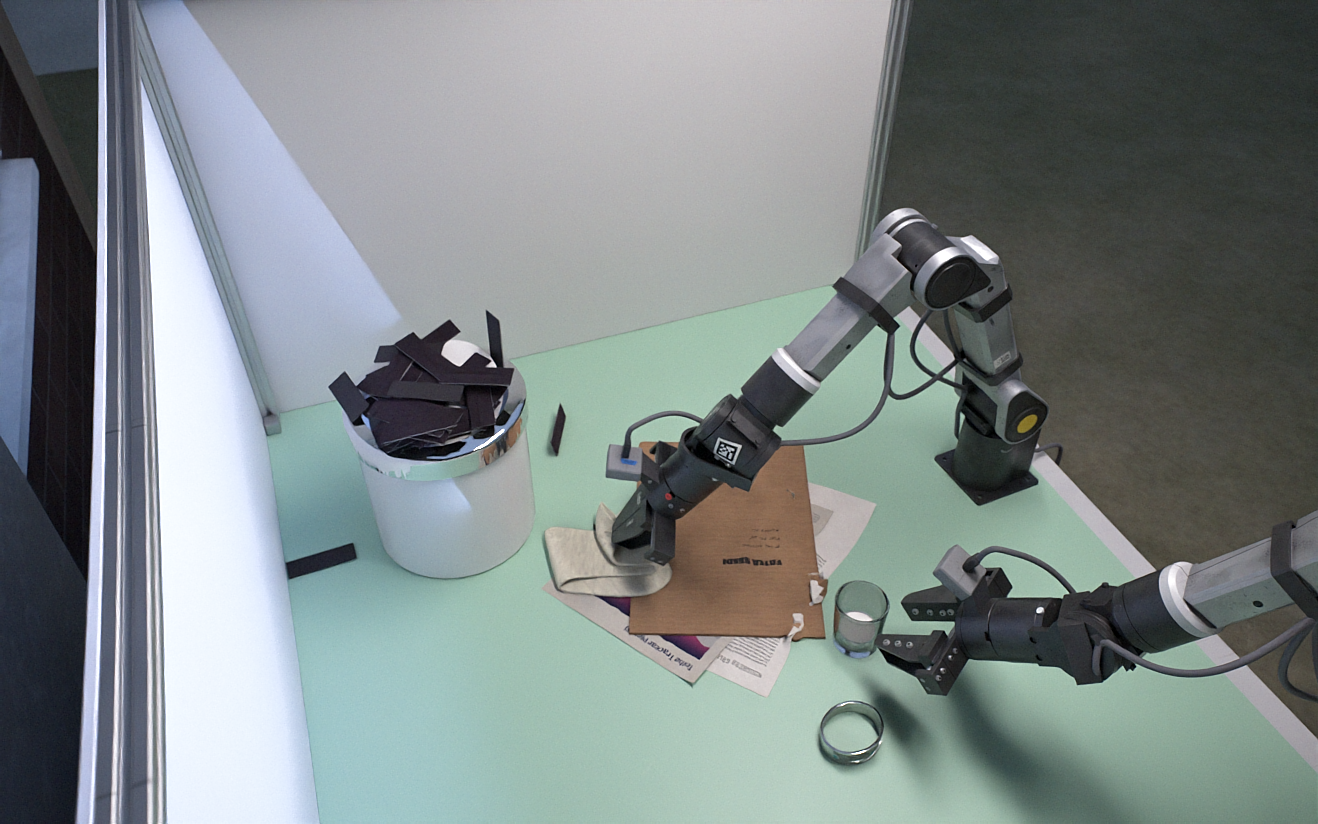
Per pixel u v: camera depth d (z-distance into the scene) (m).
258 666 0.868
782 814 1.006
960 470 1.305
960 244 1.066
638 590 1.190
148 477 0.541
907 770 1.038
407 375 1.139
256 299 1.311
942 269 0.993
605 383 1.466
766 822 1.000
